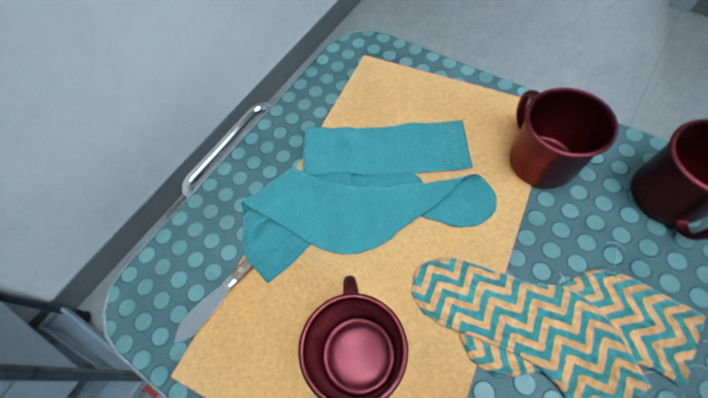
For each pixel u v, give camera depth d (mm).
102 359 1092
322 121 503
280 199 440
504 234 410
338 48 560
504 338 355
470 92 500
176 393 370
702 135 378
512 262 399
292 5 1437
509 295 372
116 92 1020
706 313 362
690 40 1540
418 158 459
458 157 455
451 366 358
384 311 310
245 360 375
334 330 379
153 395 1057
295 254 416
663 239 396
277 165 478
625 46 1555
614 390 335
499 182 438
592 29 1611
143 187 1253
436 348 366
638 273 383
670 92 1436
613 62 1523
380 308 312
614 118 370
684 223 387
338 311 341
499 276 385
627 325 357
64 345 1116
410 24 1718
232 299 404
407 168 453
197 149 1370
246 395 361
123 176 1166
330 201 433
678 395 335
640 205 408
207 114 1338
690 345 345
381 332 374
